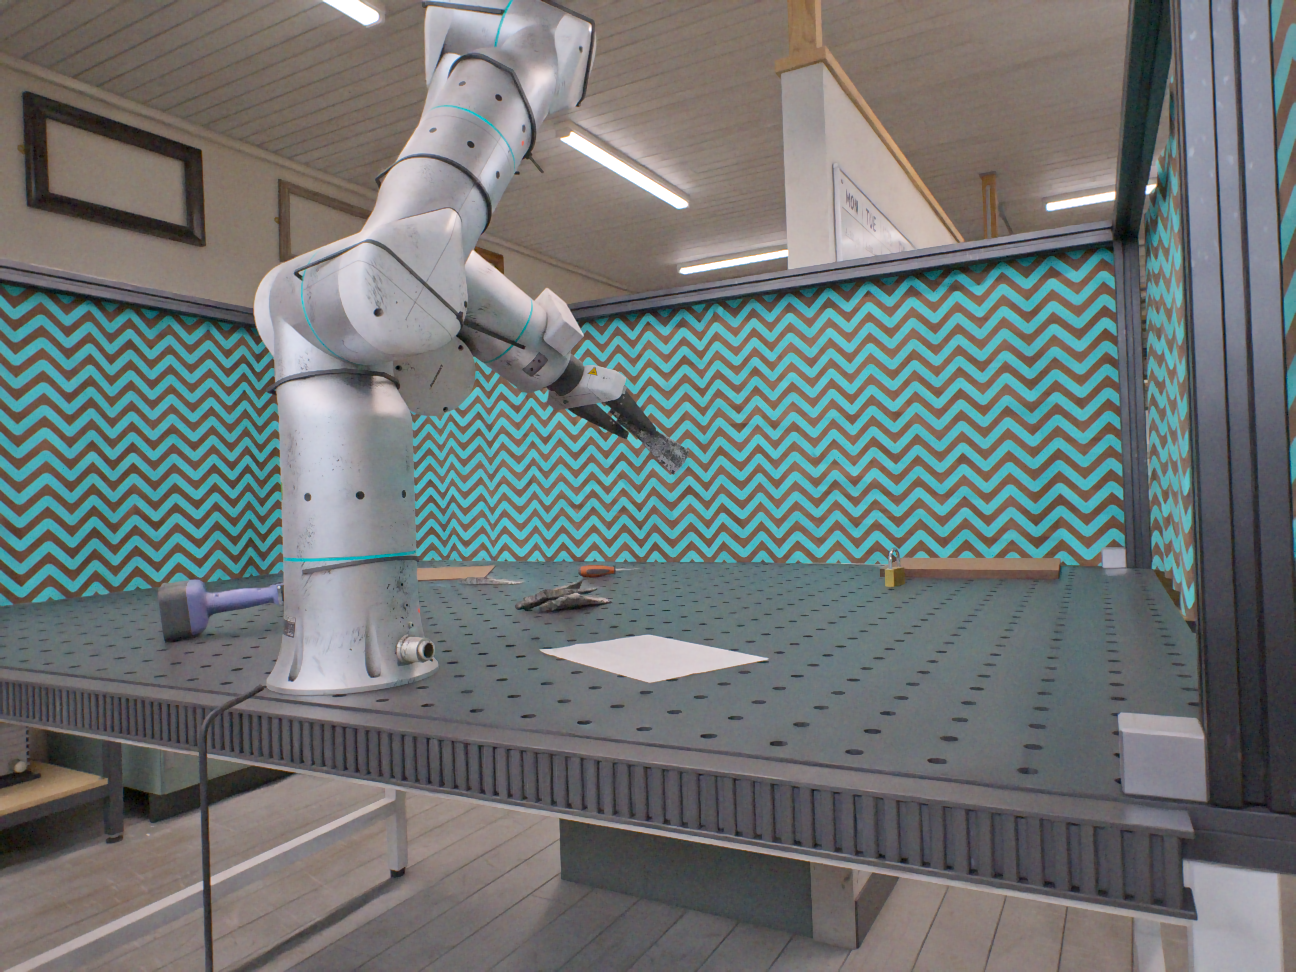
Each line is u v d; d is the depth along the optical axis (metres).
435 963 1.932
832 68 1.978
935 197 5.087
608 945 1.983
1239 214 0.440
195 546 1.936
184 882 2.394
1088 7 3.080
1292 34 0.486
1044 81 3.643
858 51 3.336
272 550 2.129
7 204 3.139
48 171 3.263
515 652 0.940
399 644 0.801
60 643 1.118
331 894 2.289
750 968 1.868
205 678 0.857
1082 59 3.463
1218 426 0.437
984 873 0.462
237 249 3.949
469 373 0.984
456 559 2.340
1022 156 4.483
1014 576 1.465
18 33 3.004
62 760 3.126
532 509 2.239
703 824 0.542
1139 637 0.900
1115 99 3.839
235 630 1.179
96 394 1.760
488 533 2.304
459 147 0.829
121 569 1.803
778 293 1.919
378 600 0.798
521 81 0.887
